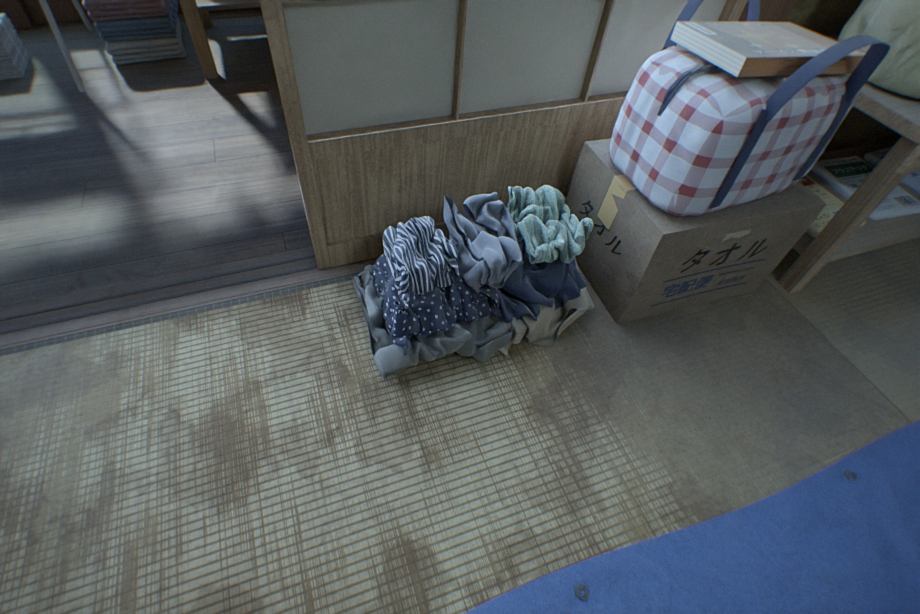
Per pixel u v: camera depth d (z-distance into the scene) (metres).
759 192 0.926
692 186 0.860
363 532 0.805
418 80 0.923
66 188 1.318
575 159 1.192
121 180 1.351
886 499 0.884
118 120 1.540
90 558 0.762
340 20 0.801
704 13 1.026
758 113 0.777
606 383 1.012
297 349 1.026
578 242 0.947
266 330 1.053
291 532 0.800
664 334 1.103
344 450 0.892
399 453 0.894
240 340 1.033
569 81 1.039
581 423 0.951
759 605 0.764
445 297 0.997
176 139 1.489
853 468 0.918
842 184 1.295
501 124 1.030
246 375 0.981
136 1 1.646
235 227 1.254
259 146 1.488
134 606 0.725
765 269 1.128
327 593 0.747
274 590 0.746
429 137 0.994
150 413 0.919
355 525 0.811
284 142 1.508
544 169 1.182
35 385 0.944
